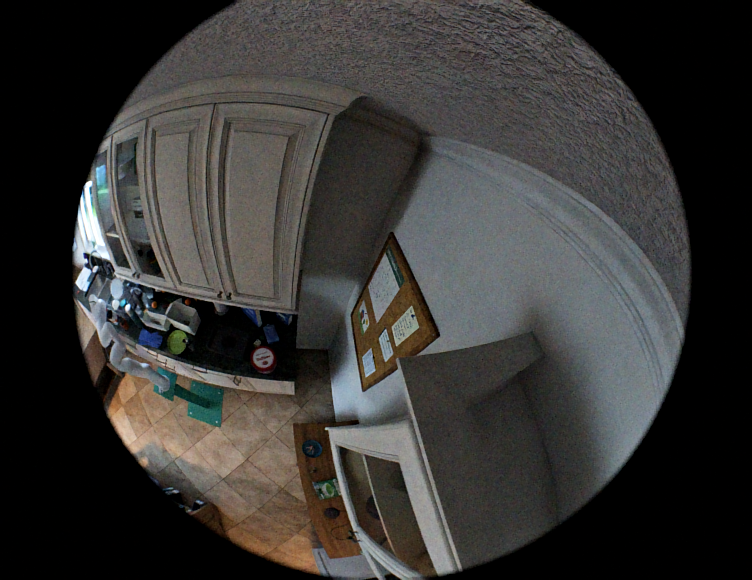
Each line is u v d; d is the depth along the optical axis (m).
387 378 0.813
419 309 0.670
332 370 1.943
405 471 0.154
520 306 0.337
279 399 1.510
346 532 0.301
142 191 0.259
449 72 0.118
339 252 1.213
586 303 0.197
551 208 0.264
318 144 0.469
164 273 0.558
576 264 0.226
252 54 0.099
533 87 0.064
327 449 0.813
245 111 0.313
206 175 0.397
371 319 1.065
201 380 1.091
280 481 0.807
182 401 0.836
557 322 0.249
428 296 0.649
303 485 0.545
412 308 0.710
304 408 1.558
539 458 0.139
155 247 0.450
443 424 0.119
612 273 0.144
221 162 0.395
